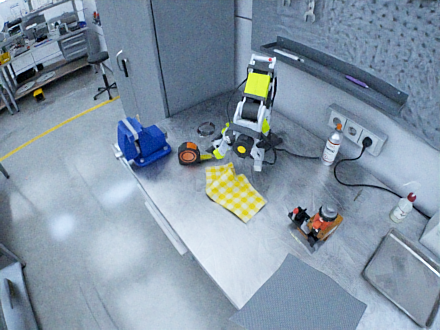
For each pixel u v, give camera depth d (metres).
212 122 1.142
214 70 1.213
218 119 1.158
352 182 0.870
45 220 1.785
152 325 1.274
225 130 0.826
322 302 0.582
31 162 2.300
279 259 0.684
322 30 0.775
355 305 0.561
